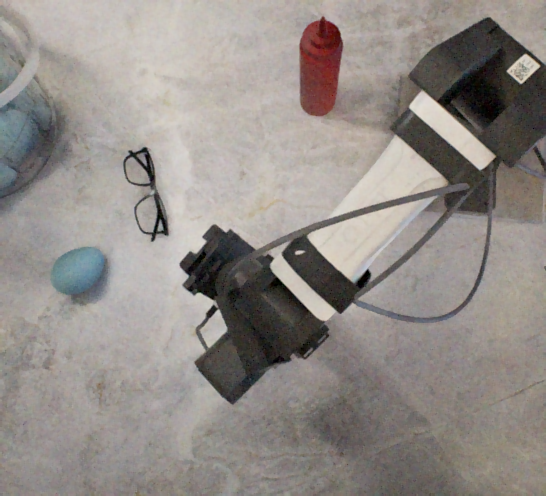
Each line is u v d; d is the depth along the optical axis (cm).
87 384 72.0
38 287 74.9
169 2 83.0
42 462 70.2
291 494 68.4
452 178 33.8
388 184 35.9
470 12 81.0
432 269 73.5
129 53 81.5
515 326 71.6
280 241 34.1
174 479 69.2
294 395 70.8
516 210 73.5
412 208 35.8
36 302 74.4
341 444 69.4
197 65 80.8
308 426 70.0
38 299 74.5
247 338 46.3
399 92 78.4
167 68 80.8
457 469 68.3
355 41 80.7
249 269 53.9
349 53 80.3
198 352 72.3
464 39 34.7
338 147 77.4
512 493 67.5
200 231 75.7
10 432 71.1
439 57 32.7
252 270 53.7
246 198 76.4
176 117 79.2
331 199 75.9
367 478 68.5
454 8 81.2
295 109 78.8
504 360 70.8
